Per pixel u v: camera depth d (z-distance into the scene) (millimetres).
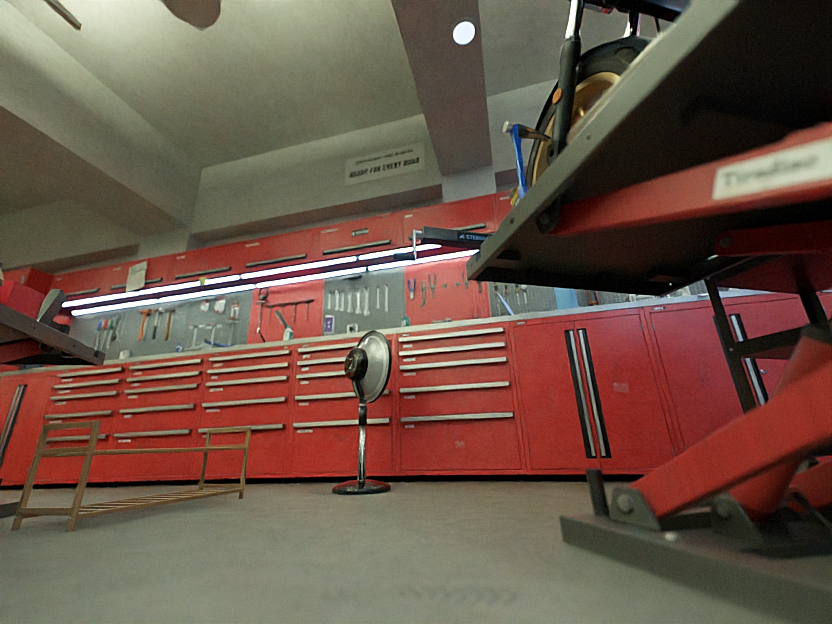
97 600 586
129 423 2948
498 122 3250
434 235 1364
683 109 687
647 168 832
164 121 3531
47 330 1600
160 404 2926
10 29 2617
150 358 3091
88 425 1259
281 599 551
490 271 1255
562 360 2241
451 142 2868
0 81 2522
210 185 3988
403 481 2356
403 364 2499
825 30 571
